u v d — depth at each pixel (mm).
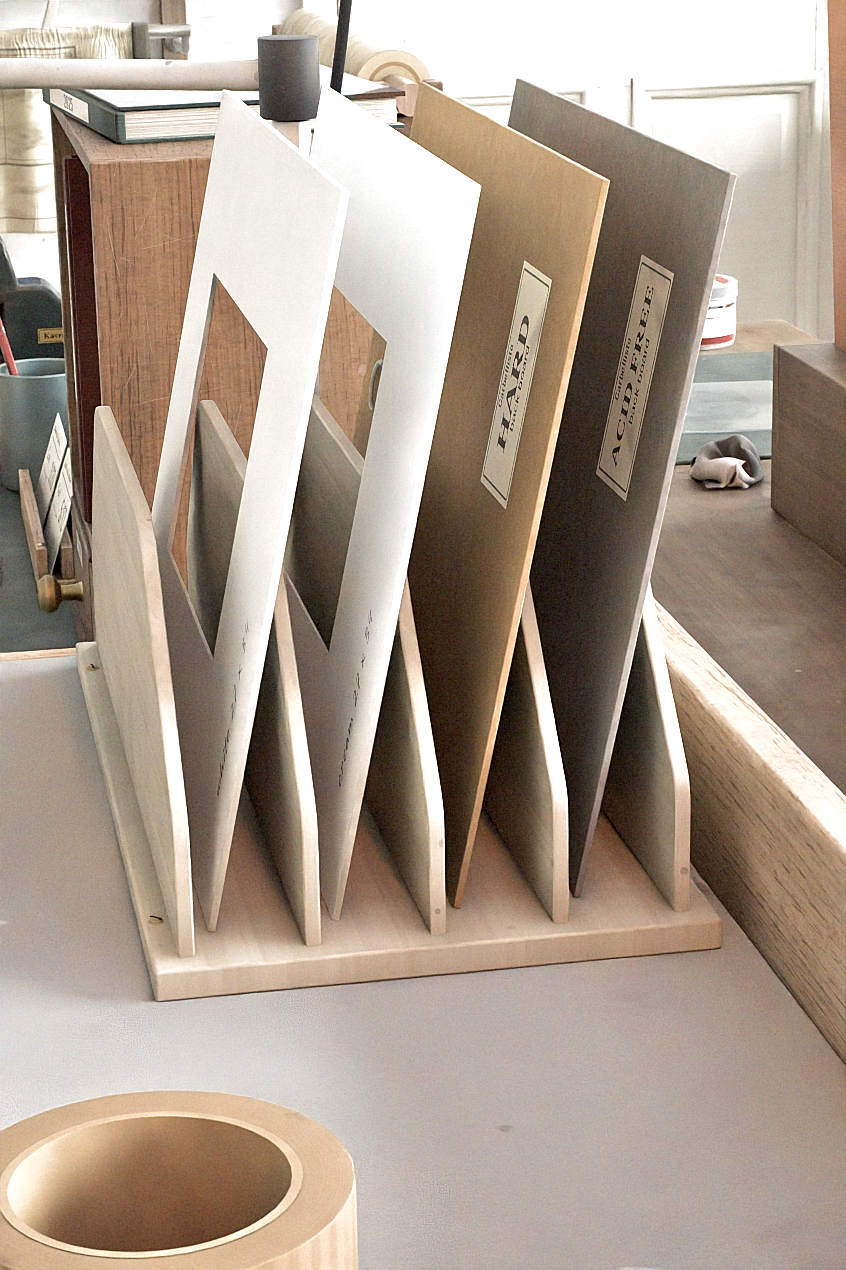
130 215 1533
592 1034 945
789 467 2114
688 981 985
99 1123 784
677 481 2258
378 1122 886
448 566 1095
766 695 1731
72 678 1332
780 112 4615
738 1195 836
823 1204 830
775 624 1874
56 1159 776
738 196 4642
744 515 2151
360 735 1006
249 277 1108
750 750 1008
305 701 1114
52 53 4173
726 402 2507
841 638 1841
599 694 1029
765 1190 838
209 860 1021
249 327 1563
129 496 1055
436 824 986
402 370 1017
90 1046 943
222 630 1060
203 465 1223
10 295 2510
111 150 1569
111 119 1599
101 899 1068
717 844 1056
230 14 4399
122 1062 931
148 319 1552
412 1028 952
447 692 1070
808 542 2072
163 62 1461
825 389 2017
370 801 1115
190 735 1103
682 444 2364
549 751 1000
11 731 1259
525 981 987
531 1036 944
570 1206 831
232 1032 952
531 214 1040
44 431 2281
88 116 1663
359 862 1066
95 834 1134
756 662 1795
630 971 994
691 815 1090
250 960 980
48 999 981
